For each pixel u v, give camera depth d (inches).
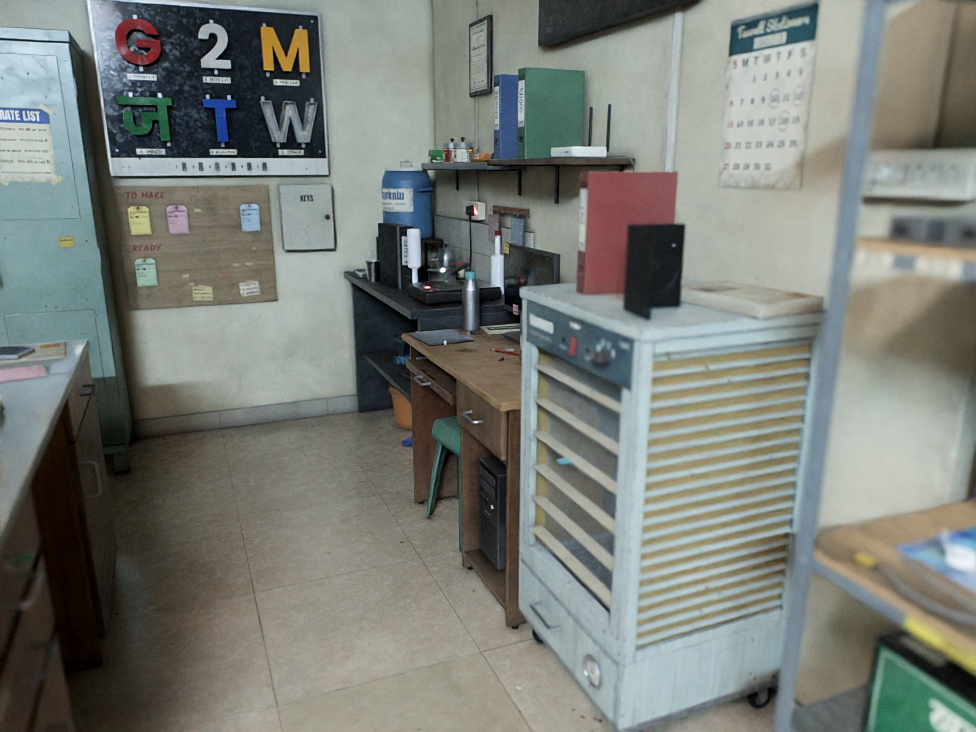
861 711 53.22
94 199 129.95
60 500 79.06
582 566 75.43
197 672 84.15
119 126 140.23
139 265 147.47
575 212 110.80
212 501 127.04
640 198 72.17
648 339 58.81
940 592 43.38
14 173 120.06
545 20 108.40
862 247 42.32
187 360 156.71
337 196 160.20
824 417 46.03
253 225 153.86
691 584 68.41
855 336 62.97
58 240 124.92
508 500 86.87
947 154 52.33
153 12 137.77
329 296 164.97
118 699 79.91
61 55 118.69
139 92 140.11
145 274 148.29
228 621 93.57
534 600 83.55
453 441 110.26
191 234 150.20
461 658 86.48
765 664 74.76
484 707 78.65
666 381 61.35
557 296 72.68
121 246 145.85
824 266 69.11
